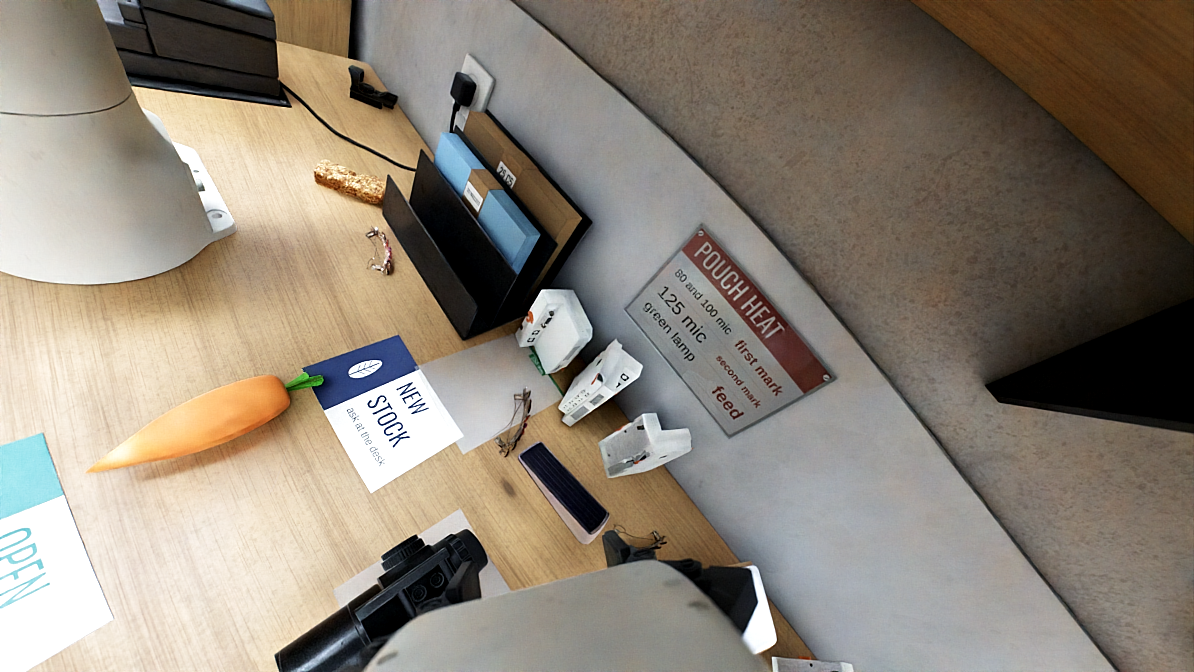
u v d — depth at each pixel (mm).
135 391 198
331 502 235
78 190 178
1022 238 199
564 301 396
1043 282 198
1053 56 142
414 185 425
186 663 150
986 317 224
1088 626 225
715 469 410
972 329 231
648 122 329
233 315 262
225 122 362
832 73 237
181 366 221
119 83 174
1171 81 107
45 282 195
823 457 322
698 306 361
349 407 281
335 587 207
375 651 94
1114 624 214
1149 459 184
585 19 346
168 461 190
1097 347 181
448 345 382
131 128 189
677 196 338
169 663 146
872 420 284
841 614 356
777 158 284
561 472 352
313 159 413
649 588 89
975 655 274
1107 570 211
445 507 282
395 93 606
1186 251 154
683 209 339
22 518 142
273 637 175
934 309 244
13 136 145
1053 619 229
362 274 365
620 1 316
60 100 150
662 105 330
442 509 280
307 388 269
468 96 450
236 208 314
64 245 189
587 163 389
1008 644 254
